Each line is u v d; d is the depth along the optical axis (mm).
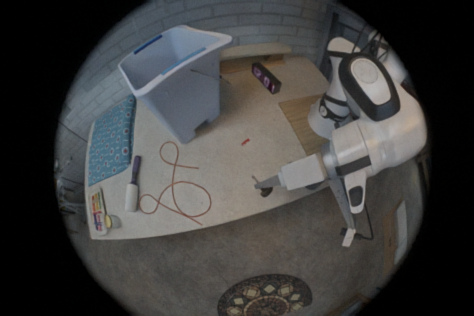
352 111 234
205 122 593
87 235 1016
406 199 1175
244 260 1090
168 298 917
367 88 124
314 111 548
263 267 1069
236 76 679
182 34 362
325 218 1183
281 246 1123
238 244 1132
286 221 1186
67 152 657
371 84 118
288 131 590
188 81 338
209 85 414
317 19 478
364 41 525
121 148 522
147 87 245
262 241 1139
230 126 594
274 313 887
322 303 888
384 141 129
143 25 324
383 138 130
